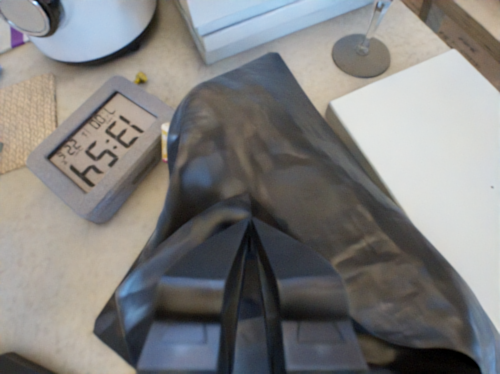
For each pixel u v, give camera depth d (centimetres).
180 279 7.1
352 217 18.0
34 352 19.8
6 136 27.5
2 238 23.5
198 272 7.5
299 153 18.5
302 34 31.1
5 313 21.0
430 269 16.0
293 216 17.9
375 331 14.4
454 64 25.7
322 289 6.8
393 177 21.5
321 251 17.6
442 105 23.9
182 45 31.5
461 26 30.0
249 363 12.5
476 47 127.6
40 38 26.6
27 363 18.9
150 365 5.8
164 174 25.0
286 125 19.3
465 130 22.8
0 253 22.9
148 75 30.0
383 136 23.0
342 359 5.8
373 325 14.8
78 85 30.1
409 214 20.3
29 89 29.9
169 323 6.7
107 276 21.6
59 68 31.3
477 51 126.5
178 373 5.7
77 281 21.6
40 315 20.8
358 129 23.4
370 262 17.1
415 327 14.0
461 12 29.3
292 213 17.9
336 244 17.6
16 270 22.3
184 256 8.6
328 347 6.1
